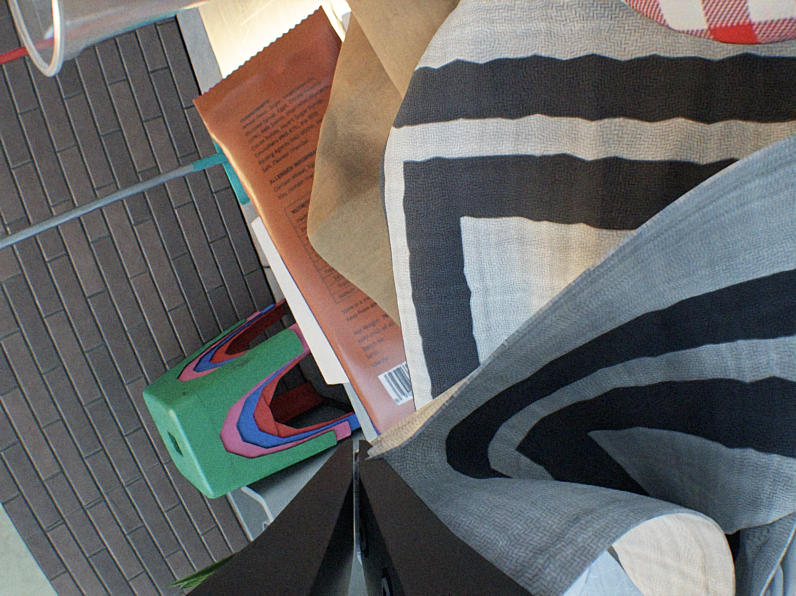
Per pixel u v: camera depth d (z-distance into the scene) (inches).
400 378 10.63
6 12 51.21
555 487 4.83
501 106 6.22
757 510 5.24
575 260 6.42
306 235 10.61
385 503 3.78
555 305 4.37
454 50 6.18
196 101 11.42
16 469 54.01
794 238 4.66
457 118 6.50
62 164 56.00
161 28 61.08
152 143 61.51
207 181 65.57
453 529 4.53
